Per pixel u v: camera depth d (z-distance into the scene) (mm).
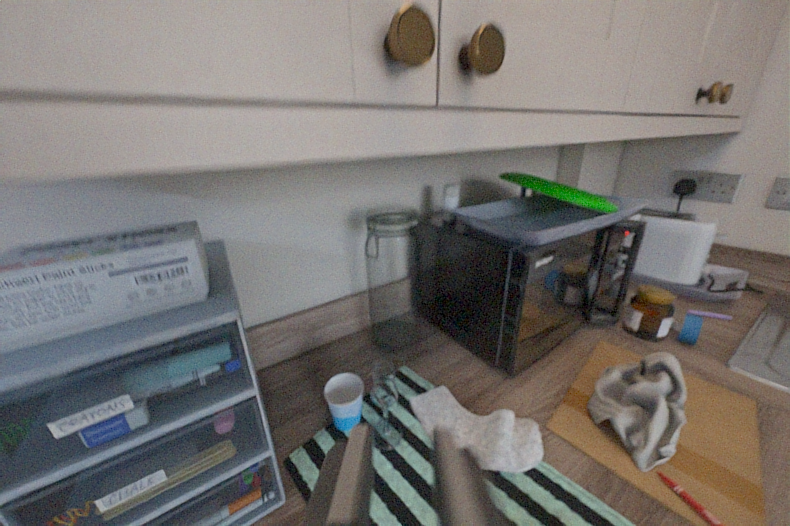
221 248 423
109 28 137
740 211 825
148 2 141
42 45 128
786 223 762
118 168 153
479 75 236
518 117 305
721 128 693
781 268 772
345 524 61
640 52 398
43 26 127
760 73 737
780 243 777
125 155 153
